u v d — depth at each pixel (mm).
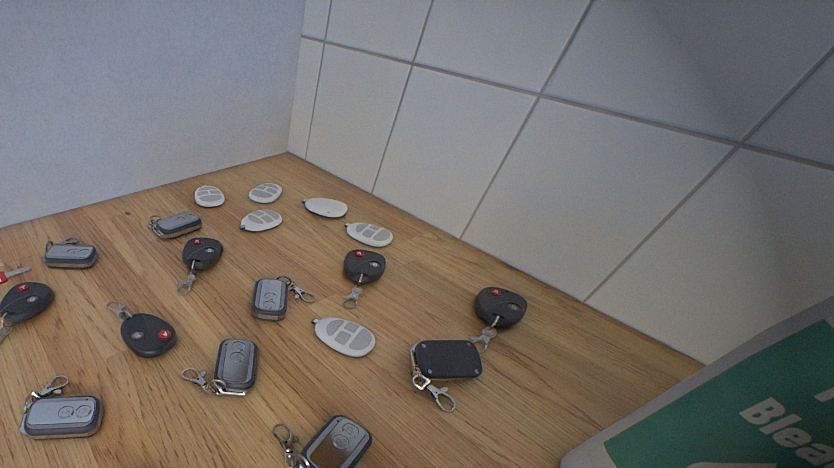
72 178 497
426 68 418
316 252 451
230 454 280
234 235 476
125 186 542
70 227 488
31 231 482
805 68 240
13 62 392
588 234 364
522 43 345
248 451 282
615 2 291
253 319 375
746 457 172
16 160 451
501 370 332
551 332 363
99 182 519
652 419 207
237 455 280
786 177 262
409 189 495
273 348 350
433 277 419
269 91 562
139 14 421
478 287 408
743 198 281
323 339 349
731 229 291
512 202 405
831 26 228
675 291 331
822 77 237
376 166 520
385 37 440
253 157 623
